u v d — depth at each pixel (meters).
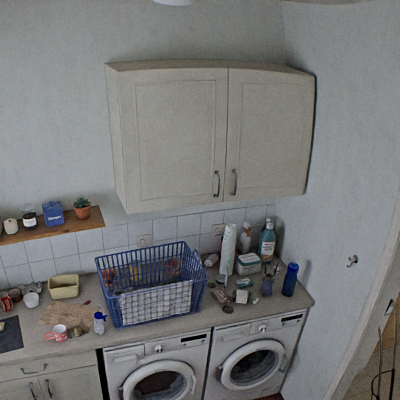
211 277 2.389
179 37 1.630
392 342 2.781
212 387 2.568
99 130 1.929
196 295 2.215
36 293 2.345
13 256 2.338
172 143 1.719
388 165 1.290
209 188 1.909
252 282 2.326
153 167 1.788
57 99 1.781
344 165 1.610
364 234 1.604
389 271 1.483
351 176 1.583
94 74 1.722
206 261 2.441
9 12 1.414
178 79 1.515
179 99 1.578
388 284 1.539
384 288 1.552
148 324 2.146
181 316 2.169
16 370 2.151
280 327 2.283
